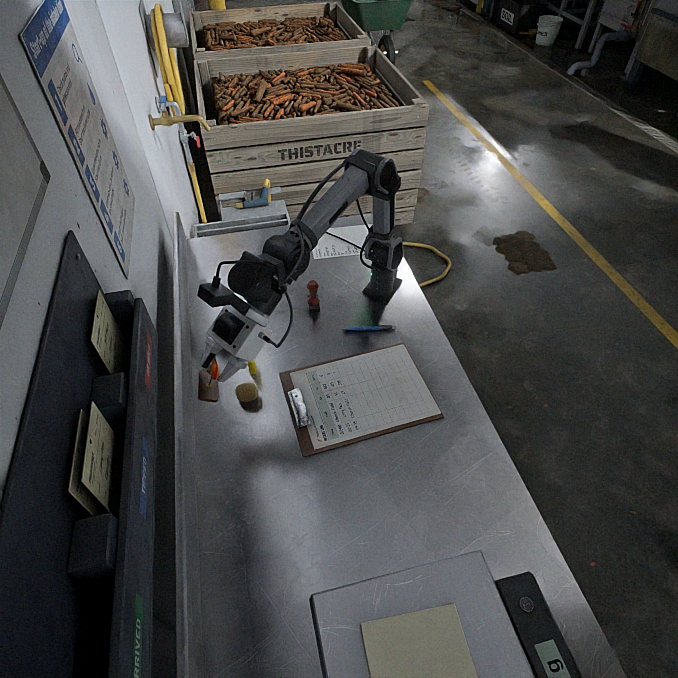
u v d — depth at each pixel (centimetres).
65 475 51.3
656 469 192.1
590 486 187.4
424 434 101.2
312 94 276.7
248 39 346.0
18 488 42.0
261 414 104.8
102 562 48.3
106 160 92.6
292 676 72.9
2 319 43.2
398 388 108.8
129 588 49.7
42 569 43.5
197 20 371.5
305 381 110.3
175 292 116.9
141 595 52.8
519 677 67.4
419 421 103.0
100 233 82.0
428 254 286.6
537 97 444.2
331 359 115.2
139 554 54.6
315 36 356.8
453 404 106.3
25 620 39.6
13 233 48.2
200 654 72.9
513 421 207.6
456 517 89.2
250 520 89.0
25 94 60.9
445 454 98.0
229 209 227.6
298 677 72.8
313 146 253.5
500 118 414.0
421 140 265.8
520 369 227.0
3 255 45.4
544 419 208.2
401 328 122.1
